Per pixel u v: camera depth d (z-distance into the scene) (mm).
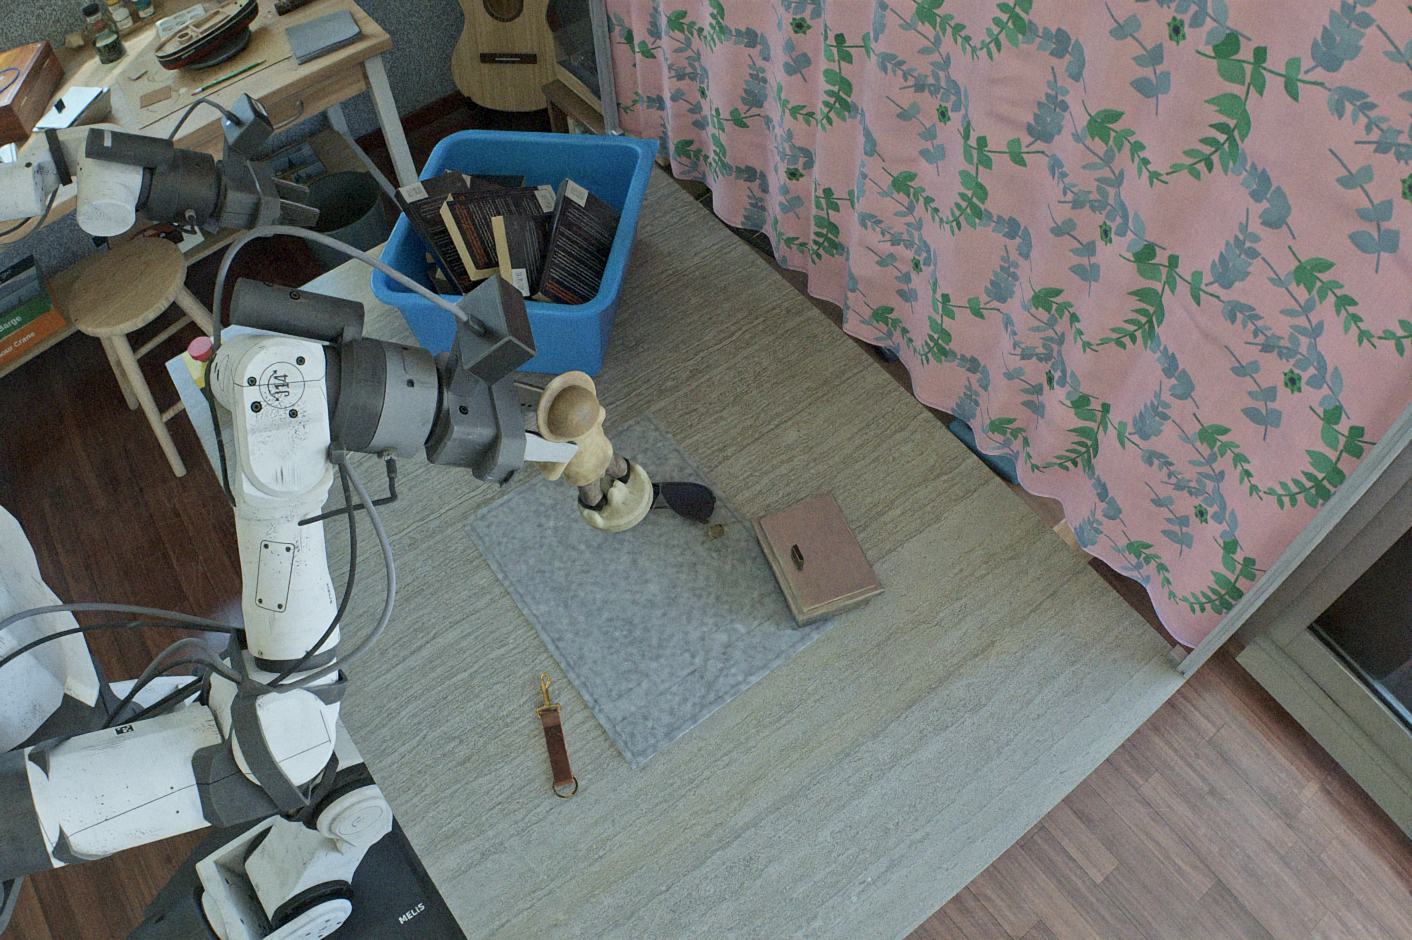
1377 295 730
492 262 1289
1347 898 1658
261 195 1077
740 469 1350
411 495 1339
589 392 802
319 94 1952
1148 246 925
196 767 653
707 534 1291
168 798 642
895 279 1342
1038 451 1253
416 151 2881
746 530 1293
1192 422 995
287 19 2007
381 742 1149
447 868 1067
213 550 2138
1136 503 1142
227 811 662
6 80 1805
